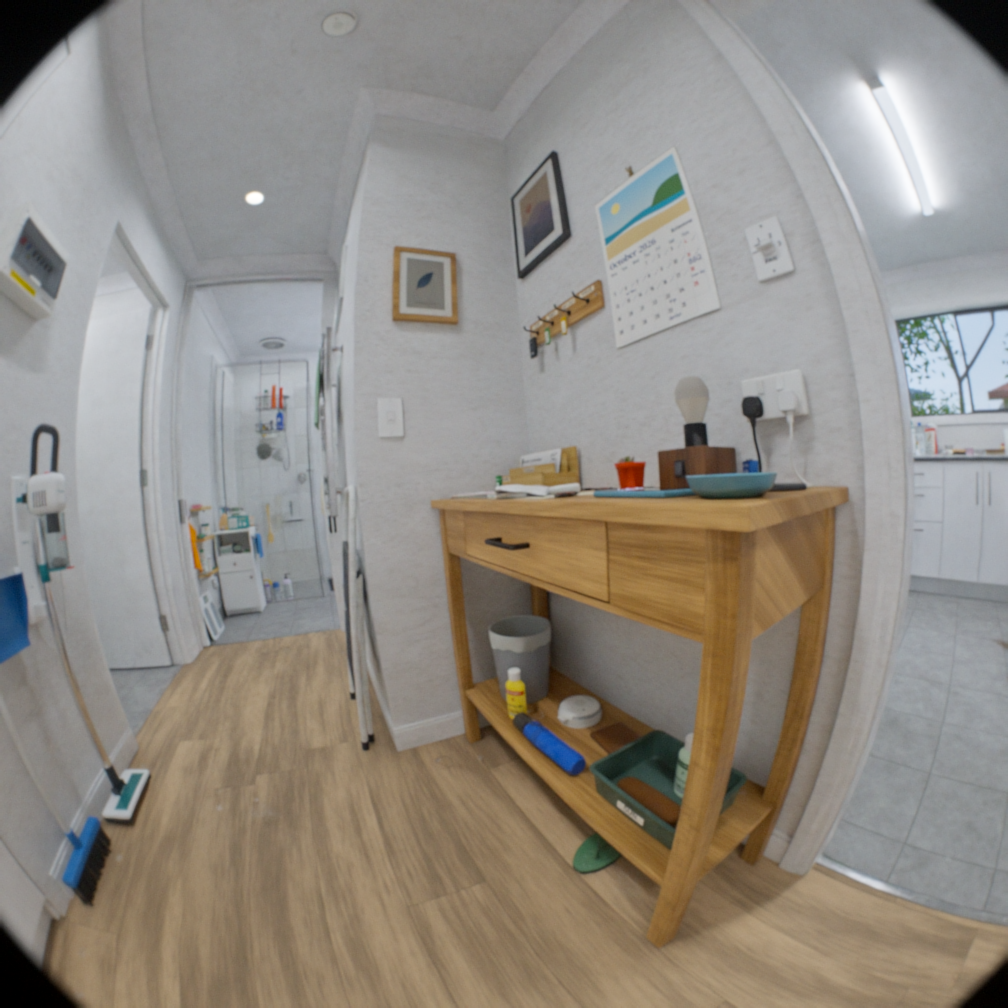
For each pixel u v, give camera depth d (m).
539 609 1.251
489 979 0.355
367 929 0.445
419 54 0.697
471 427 1.200
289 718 1.241
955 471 1.387
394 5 0.441
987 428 1.391
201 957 0.227
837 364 0.445
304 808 0.785
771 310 0.525
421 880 0.600
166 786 0.699
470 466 1.204
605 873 0.603
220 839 0.584
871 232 1.429
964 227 0.865
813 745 0.501
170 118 0.529
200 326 2.044
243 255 1.698
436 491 1.155
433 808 0.845
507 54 0.744
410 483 1.116
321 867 0.592
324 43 0.529
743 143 0.444
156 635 1.484
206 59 0.358
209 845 0.550
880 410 0.387
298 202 1.412
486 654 1.254
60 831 0.248
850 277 0.373
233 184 1.098
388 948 0.406
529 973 0.368
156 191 0.845
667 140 0.586
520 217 1.137
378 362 1.049
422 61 0.735
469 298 1.171
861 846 0.432
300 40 0.476
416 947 0.419
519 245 1.165
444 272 1.107
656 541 0.420
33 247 0.253
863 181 1.025
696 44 0.387
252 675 1.571
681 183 0.596
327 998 0.254
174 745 0.911
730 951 0.330
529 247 1.116
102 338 1.216
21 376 0.403
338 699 1.423
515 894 0.567
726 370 0.633
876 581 0.414
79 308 0.622
